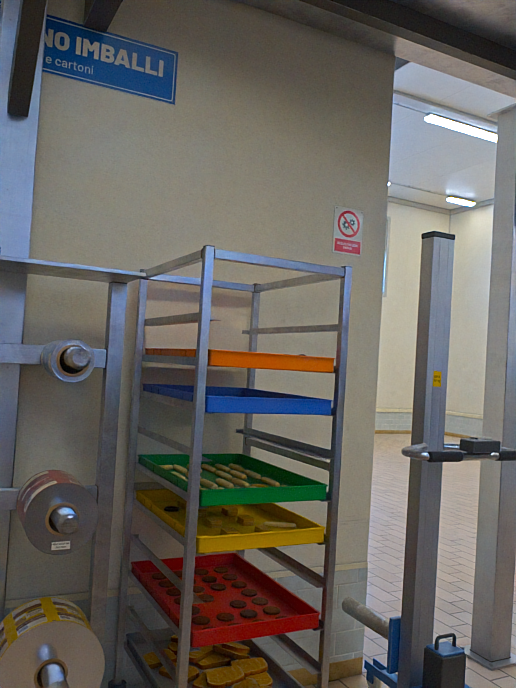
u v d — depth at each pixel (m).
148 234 2.276
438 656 1.884
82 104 2.167
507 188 2.965
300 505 2.572
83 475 2.175
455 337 13.668
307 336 2.583
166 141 2.305
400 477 7.850
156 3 2.285
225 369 2.417
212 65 2.386
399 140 9.984
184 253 2.339
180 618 1.645
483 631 2.918
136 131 2.254
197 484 1.648
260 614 1.900
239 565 2.320
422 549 2.012
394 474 8.052
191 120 2.349
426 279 2.047
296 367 1.797
